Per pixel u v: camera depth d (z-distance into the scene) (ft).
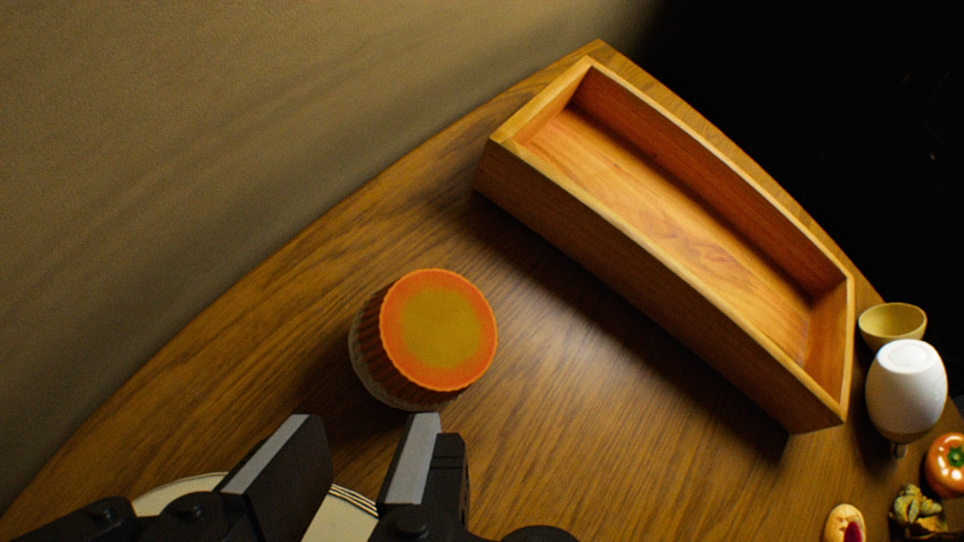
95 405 0.716
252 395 0.635
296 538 0.257
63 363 0.571
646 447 0.761
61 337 0.539
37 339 0.488
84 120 0.381
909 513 0.764
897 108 2.773
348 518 0.518
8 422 0.486
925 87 3.056
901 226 3.922
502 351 0.779
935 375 0.730
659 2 2.333
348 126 0.902
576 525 0.667
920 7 5.814
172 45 0.424
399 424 0.678
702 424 0.812
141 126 0.467
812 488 0.806
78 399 0.654
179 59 0.448
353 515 0.521
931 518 0.806
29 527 0.413
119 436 0.540
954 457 0.830
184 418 0.587
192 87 0.499
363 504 0.543
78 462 0.497
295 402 0.650
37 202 0.380
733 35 8.480
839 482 0.833
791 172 6.117
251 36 0.521
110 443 0.530
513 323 0.809
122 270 0.598
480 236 0.878
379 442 0.657
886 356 0.879
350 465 0.629
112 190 0.488
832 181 6.583
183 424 0.582
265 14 0.511
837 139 4.258
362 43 0.732
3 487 0.518
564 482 0.697
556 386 0.774
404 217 0.854
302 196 0.949
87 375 0.648
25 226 0.380
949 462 0.833
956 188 2.702
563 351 0.809
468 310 0.617
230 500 0.215
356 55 0.745
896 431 0.812
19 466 0.551
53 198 0.401
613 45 2.241
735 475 0.777
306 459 0.295
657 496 0.721
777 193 1.282
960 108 6.424
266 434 0.615
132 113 0.440
